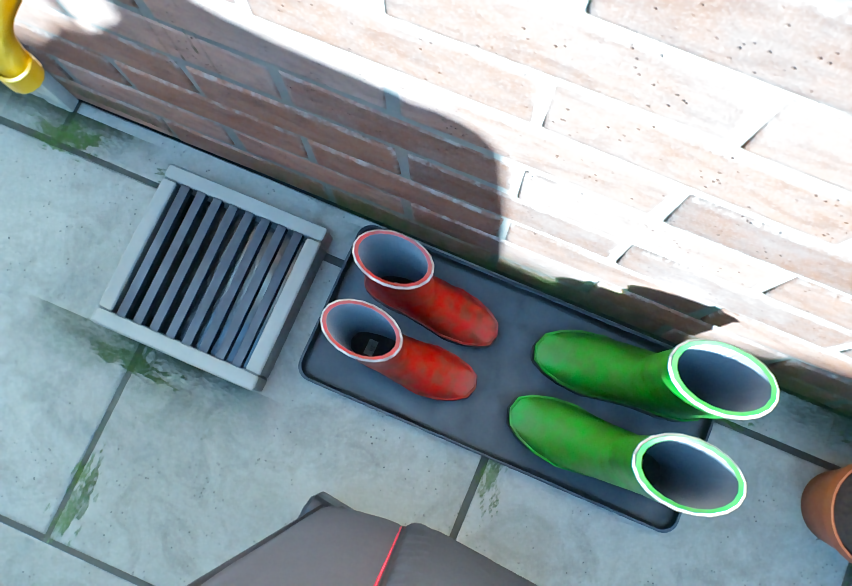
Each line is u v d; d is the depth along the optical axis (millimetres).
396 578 483
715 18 336
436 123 587
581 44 402
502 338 950
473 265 971
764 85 374
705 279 671
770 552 908
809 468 926
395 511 918
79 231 980
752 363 702
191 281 963
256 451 930
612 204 601
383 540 613
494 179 654
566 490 899
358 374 942
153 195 988
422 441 933
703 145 452
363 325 883
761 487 922
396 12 447
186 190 939
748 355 699
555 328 952
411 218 901
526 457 924
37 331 956
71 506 918
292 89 644
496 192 682
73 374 947
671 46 375
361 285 962
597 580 903
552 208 656
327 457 929
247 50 602
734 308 715
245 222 931
